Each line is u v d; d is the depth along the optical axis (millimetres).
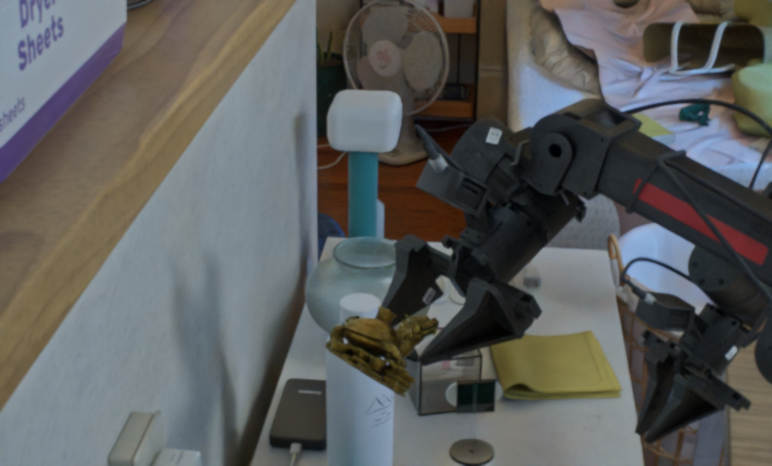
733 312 1146
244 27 492
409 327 960
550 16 3794
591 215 2756
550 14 3805
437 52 4257
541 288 1709
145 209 947
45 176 329
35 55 344
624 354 1531
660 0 3948
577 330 1592
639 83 3185
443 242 1007
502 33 4743
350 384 1187
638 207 934
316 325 1599
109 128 368
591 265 1782
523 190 1005
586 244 2804
